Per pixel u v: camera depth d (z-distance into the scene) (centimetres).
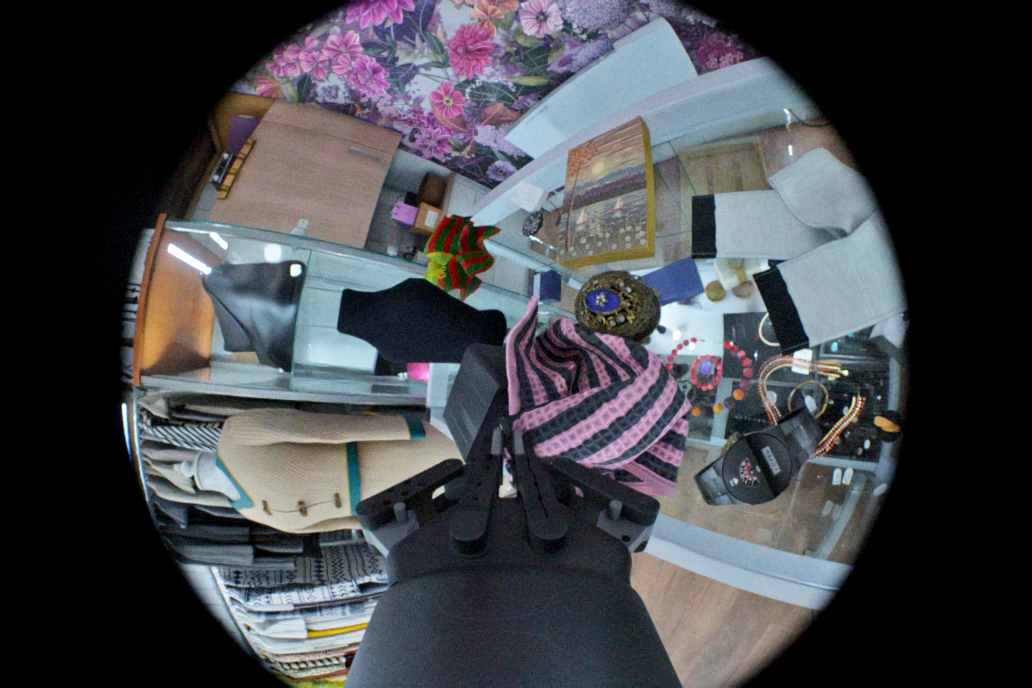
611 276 19.5
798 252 10.4
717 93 12.9
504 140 101.1
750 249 13.3
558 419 16.9
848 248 6.7
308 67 40.8
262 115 52.1
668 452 16.6
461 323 31.7
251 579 47.6
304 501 42.7
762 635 36.8
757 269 27.7
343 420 54.6
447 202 124.1
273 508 37.2
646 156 18.3
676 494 85.8
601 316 19.2
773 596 8.1
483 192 140.6
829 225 7.4
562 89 63.6
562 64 56.8
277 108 50.2
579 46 47.8
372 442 61.3
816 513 41.2
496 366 21.3
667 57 39.7
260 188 56.4
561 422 16.7
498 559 6.6
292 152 61.5
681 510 82.5
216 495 44.0
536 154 101.6
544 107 73.3
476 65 58.6
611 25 36.7
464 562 6.4
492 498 9.3
